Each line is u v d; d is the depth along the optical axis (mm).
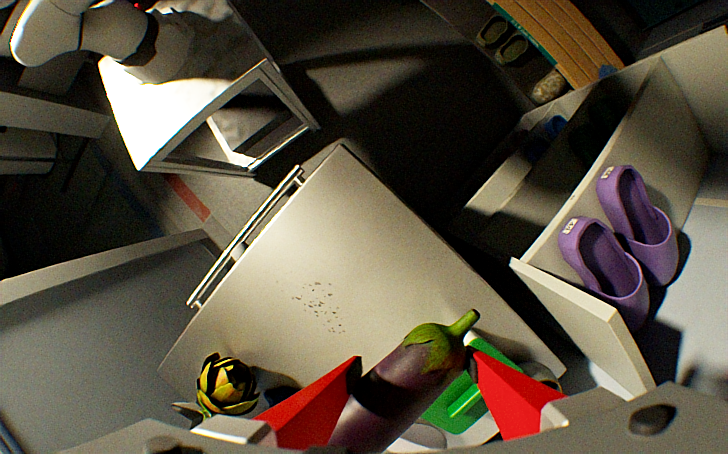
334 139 1295
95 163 1329
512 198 692
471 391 362
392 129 1285
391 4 1217
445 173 1299
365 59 1253
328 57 1255
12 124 657
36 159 977
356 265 431
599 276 411
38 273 439
